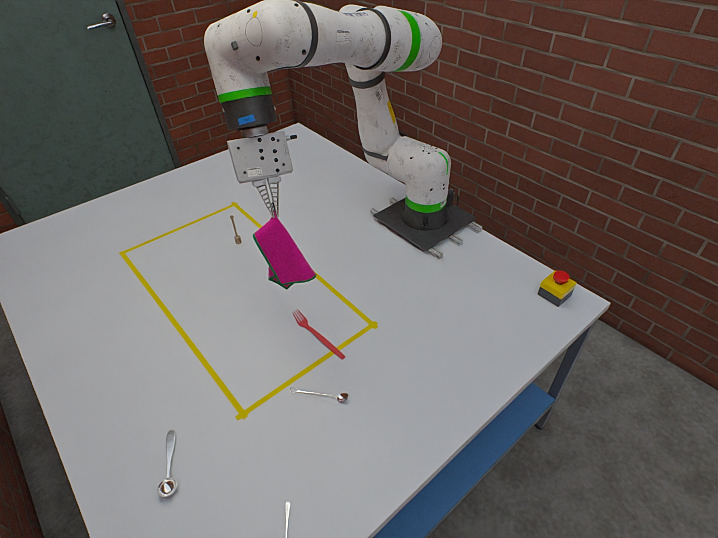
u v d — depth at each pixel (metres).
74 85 2.429
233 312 1.307
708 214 1.596
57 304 1.348
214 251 1.503
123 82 2.568
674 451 1.701
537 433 1.759
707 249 1.652
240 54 0.816
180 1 2.547
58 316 1.314
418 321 1.265
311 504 0.927
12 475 1.595
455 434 1.026
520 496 1.596
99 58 2.440
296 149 1.981
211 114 2.986
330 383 1.129
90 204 1.714
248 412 1.078
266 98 0.898
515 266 1.415
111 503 0.941
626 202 1.792
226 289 1.374
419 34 1.022
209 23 2.701
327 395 1.105
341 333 1.241
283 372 1.156
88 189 2.733
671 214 1.687
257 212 1.654
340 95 2.865
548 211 2.084
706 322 1.779
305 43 0.798
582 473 1.649
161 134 2.847
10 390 1.962
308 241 1.528
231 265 1.451
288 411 1.077
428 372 1.145
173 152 2.944
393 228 1.525
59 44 2.304
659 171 1.650
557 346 1.193
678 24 1.417
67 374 1.170
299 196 1.721
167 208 1.685
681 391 1.877
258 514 0.917
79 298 1.363
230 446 1.020
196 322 1.283
